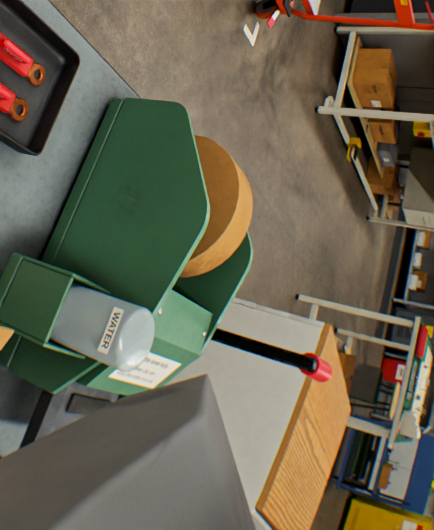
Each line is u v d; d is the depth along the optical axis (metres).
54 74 0.639
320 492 1.889
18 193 0.607
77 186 0.664
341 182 4.592
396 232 7.126
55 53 0.638
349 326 5.296
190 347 0.600
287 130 3.440
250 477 1.436
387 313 7.159
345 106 4.549
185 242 0.555
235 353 1.764
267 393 1.620
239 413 1.599
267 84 3.134
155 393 0.062
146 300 0.538
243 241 0.677
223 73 2.676
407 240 8.081
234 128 2.809
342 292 4.922
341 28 4.131
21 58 0.571
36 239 0.633
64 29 0.654
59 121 0.655
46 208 0.644
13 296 0.527
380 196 5.739
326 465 1.907
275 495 1.434
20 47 0.594
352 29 4.078
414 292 7.848
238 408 1.612
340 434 2.038
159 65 2.214
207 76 2.545
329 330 1.717
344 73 3.914
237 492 0.054
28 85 0.607
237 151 2.854
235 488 0.053
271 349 0.609
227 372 1.719
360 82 3.958
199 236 0.555
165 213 0.585
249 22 2.892
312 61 3.773
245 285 3.050
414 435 3.048
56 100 0.622
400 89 4.637
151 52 2.163
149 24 2.142
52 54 0.635
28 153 0.583
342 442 5.667
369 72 3.952
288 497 1.544
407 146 5.491
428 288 7.781
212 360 1.771
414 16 3.797
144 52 2.124
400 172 6.090
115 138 0.679
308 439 1.648
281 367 1.672
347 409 2.087
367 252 5.690
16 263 0.549
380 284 6.500
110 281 0.569
